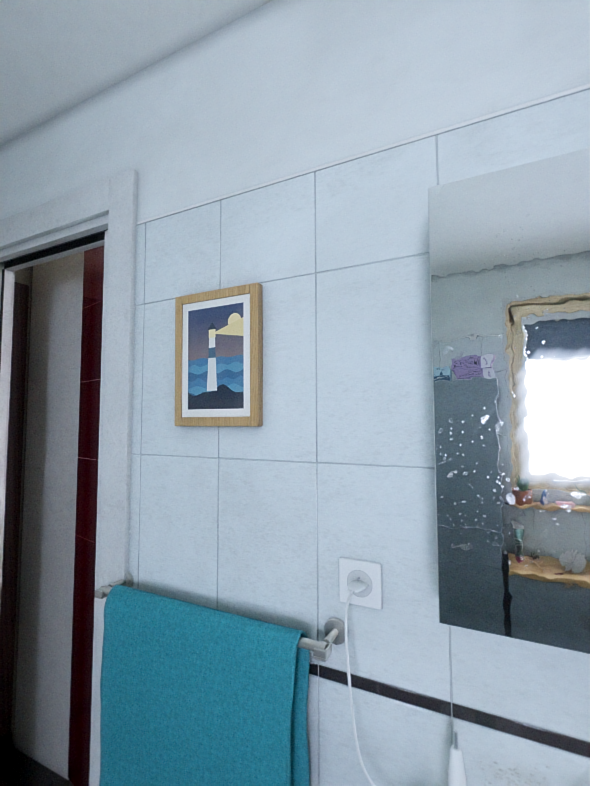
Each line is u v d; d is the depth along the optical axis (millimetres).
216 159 1018
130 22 1020
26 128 1387
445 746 709
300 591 849
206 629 834
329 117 883
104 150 1212
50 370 1953
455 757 616
